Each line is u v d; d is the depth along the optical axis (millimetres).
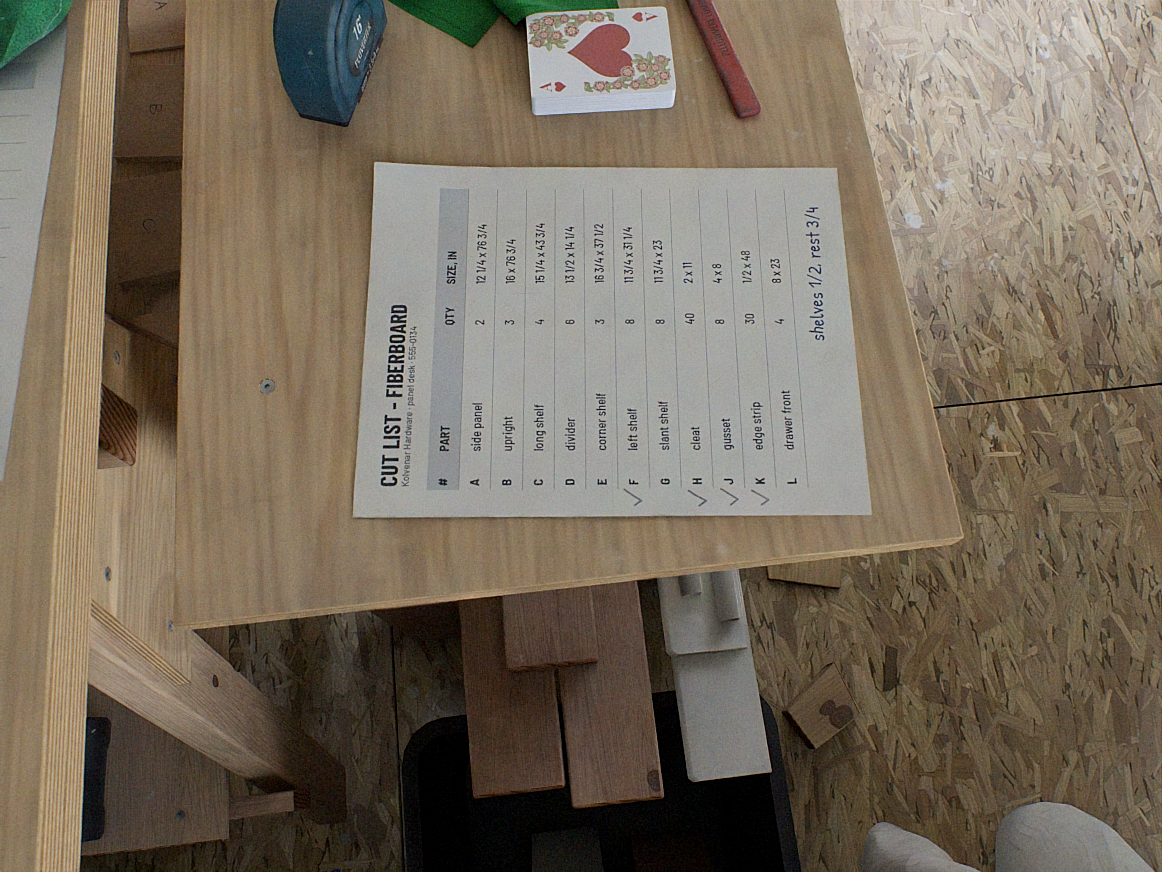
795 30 616
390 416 532
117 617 618
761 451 528
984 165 1516
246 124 590
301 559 508
